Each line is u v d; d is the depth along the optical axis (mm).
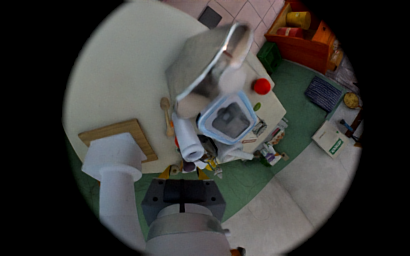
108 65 97
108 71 102
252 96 326
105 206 76
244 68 234
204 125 194
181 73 91
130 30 83
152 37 109
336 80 591
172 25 109
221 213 92
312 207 607
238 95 182
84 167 96
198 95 72
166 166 369
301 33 673
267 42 986
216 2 522
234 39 53
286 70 1145
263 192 771
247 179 844
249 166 1039
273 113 516
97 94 110
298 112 1014
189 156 152
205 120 182
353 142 429
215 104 168
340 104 581
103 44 71
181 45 141
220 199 101
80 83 77
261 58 1100
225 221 429
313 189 686
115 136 166
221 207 91
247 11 654
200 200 93
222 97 165
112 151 143
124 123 168
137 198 327
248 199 642
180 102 69
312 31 698
